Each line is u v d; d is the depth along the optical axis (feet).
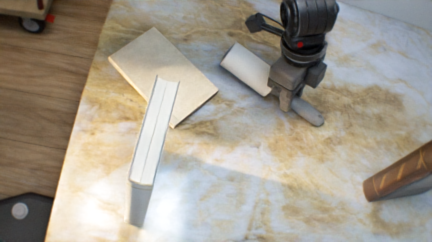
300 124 2.339
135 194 1.361
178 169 2.039
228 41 2.511
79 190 1.871
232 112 2.272
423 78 2.796
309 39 1.840
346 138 2.369
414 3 2.857
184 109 2.143
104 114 2.087
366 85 2.613
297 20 1.687
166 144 2.089
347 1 2.949
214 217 1.963
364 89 2.592
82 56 5.318
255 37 2.579
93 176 1.919
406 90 2.689
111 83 2.183
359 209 2.163
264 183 2.110
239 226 1.969
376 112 2.523
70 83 5.088
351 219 2.123
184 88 2.194
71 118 4.867
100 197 1.880
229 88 2.344
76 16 5.609
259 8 2.716
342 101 2.497
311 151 2.270
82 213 1.823
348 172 2.260
